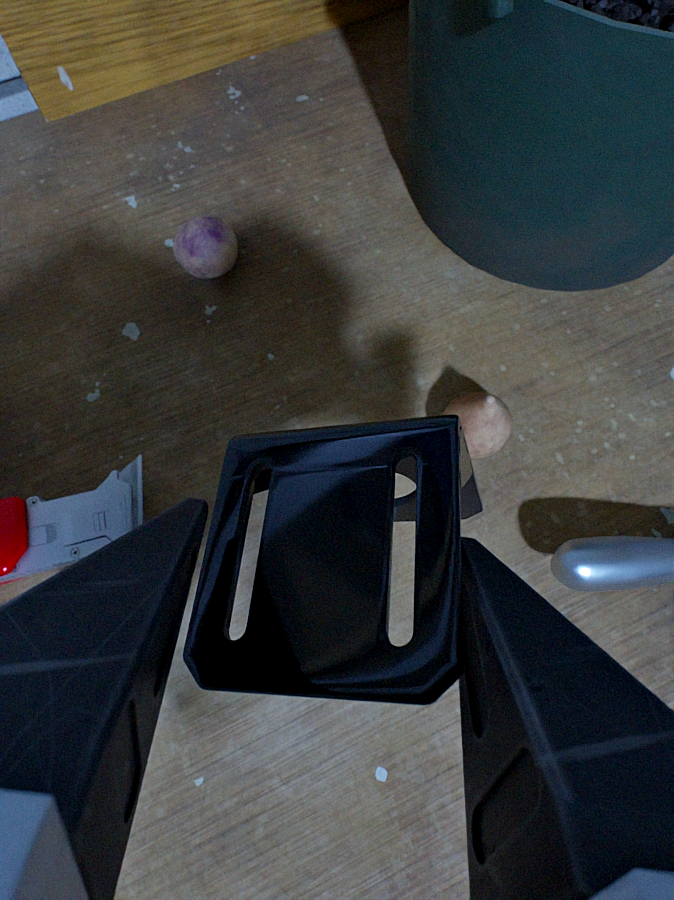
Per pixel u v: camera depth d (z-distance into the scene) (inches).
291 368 12.18
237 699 9.82
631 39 7.31
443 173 11.52
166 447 11.54
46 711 2.36
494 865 2.87
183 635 10.21
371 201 13.85
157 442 11.58
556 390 11.93
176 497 11.15
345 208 13.78
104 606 3.00
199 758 9.49
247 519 4.56
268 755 9.50
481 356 12.24
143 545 3.57
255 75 15.50
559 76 8.16
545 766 2.54
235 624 10.27
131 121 14.91
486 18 8.21
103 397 11.97
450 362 12.20
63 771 2.17
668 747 2.72
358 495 4.25
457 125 10.20
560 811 2.36
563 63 7.97
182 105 15.11
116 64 14.41
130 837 9.10
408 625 10.23
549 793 2.45
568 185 9.78
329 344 12.39
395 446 4.36
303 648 3.81
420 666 3.51
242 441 4.90
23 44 13.18
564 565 9.26
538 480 11.21
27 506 10.53
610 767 2.55
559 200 10.15
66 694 2.45
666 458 11.35
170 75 15.23
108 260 13.27
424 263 13.16
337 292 12.88
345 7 15.73
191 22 14.34
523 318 12.58
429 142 11.36
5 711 2.33
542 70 8.22
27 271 13.17
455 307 12.71
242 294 12.89
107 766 2.36
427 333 12.47
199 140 14.64
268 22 15.17
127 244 13.44
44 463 11.44
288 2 14.96
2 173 14.28
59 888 1.98
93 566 3.30
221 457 11.45
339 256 13.25
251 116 14.94
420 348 12.33
